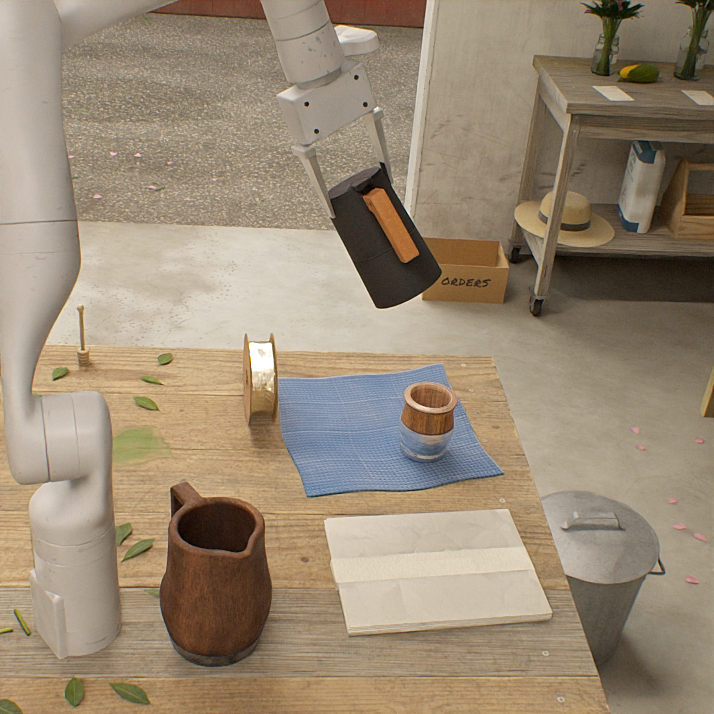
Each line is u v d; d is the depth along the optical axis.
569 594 1.381
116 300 3.710
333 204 1.355
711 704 2.390
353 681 1.234
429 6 3.779
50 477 1.092
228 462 1.559
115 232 4.153
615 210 3.998
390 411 1.698
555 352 3.634
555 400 3.384
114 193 4.458
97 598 1.201
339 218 1.362
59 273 1.066
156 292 3.778
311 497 1.507
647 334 3.786
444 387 1.586
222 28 6.647
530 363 3.561
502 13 3.732
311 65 1.239
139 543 1.397
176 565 1.171
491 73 3.847
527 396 3.391
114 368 1.745
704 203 3.960
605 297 3.999
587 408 3.359
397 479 1.552
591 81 3.541
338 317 3.725
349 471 1.561
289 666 1.246
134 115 5.245
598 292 4.029
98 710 1.173
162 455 1.561
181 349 1.809
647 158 3.686
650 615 2.611
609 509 2.444
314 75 1.246
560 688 1.248
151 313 3.653
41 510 1.144
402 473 1.566
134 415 1.640
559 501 2.466
